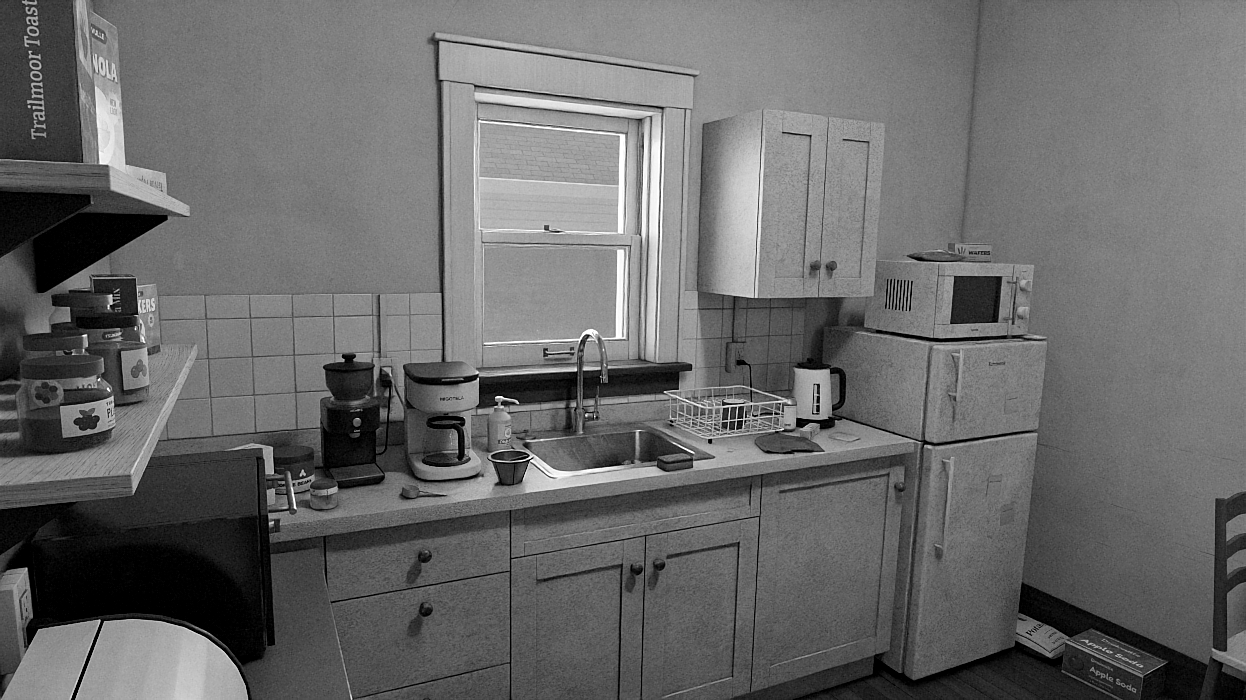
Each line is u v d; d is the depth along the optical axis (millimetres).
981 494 2637
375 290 2248
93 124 802
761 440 2416
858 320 3128
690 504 2184
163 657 926
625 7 2478
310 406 2204
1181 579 2579
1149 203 2622
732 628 2321
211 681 948
